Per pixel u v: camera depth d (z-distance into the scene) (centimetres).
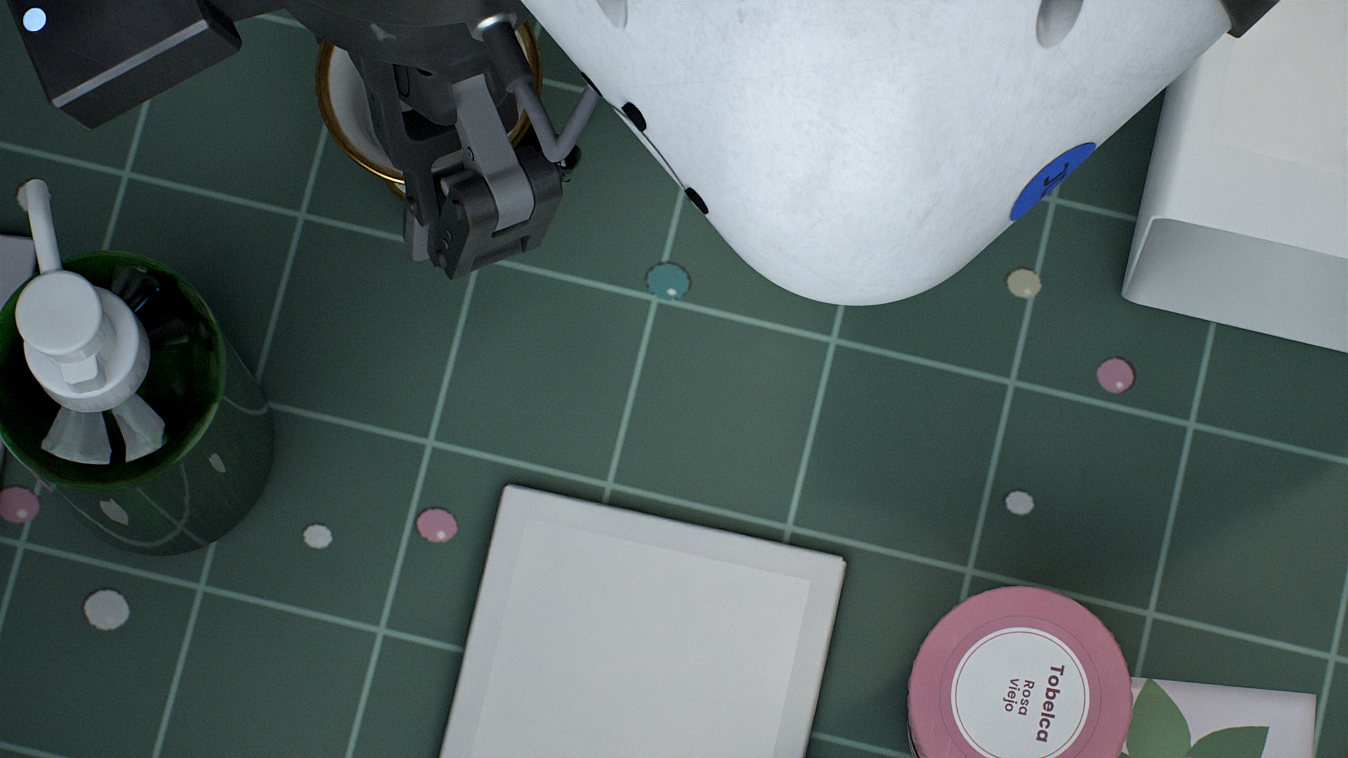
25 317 89.9
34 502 105.8
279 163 107.9
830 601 104.8
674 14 68.7
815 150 68.3
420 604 105.3
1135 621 105.3
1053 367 106.8
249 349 106.8
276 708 104.6
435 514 105.8
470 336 106.9
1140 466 106.2
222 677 104.8
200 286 107.1
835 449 106.3
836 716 104.7
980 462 106.2
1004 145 69.2
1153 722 104.7
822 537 105.7
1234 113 98.5
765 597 104.7
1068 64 68.8
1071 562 105.6
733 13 68.0
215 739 104.4
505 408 106.5
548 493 105.4
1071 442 106.4
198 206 107.6
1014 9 67.8
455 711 104.0
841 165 68.4
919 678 98.7
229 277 107.2
